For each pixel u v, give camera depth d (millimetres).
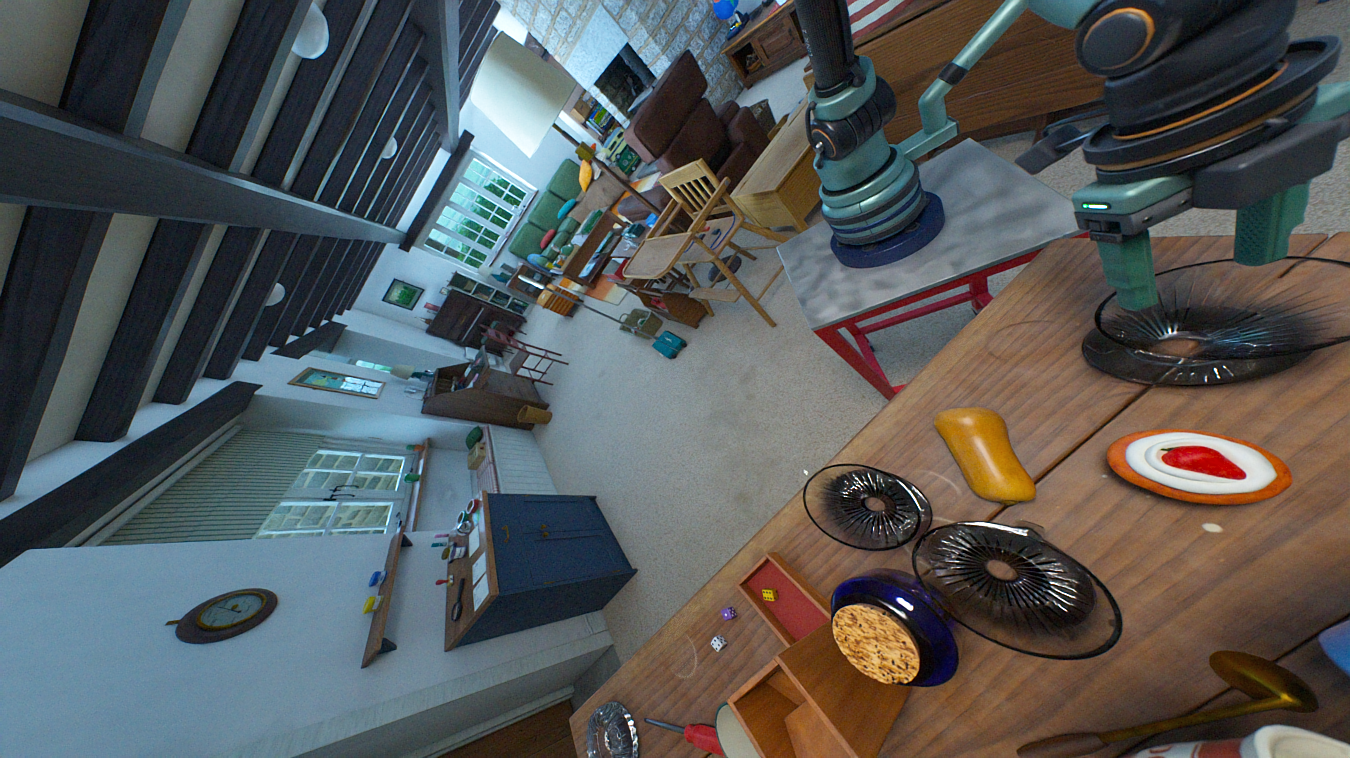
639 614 1567
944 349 428
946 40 976
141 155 747
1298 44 153
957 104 1128
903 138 1336
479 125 4359
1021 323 385
